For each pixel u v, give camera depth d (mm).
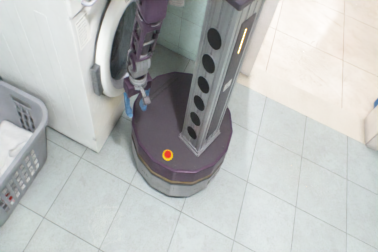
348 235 1456
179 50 1887
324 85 2006
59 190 1315
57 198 1295
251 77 1917
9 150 1291
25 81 1220
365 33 2434
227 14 742
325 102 1920
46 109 1206
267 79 1934
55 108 1278
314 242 1405
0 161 1293
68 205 1288
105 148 1463
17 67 1164
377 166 1719
